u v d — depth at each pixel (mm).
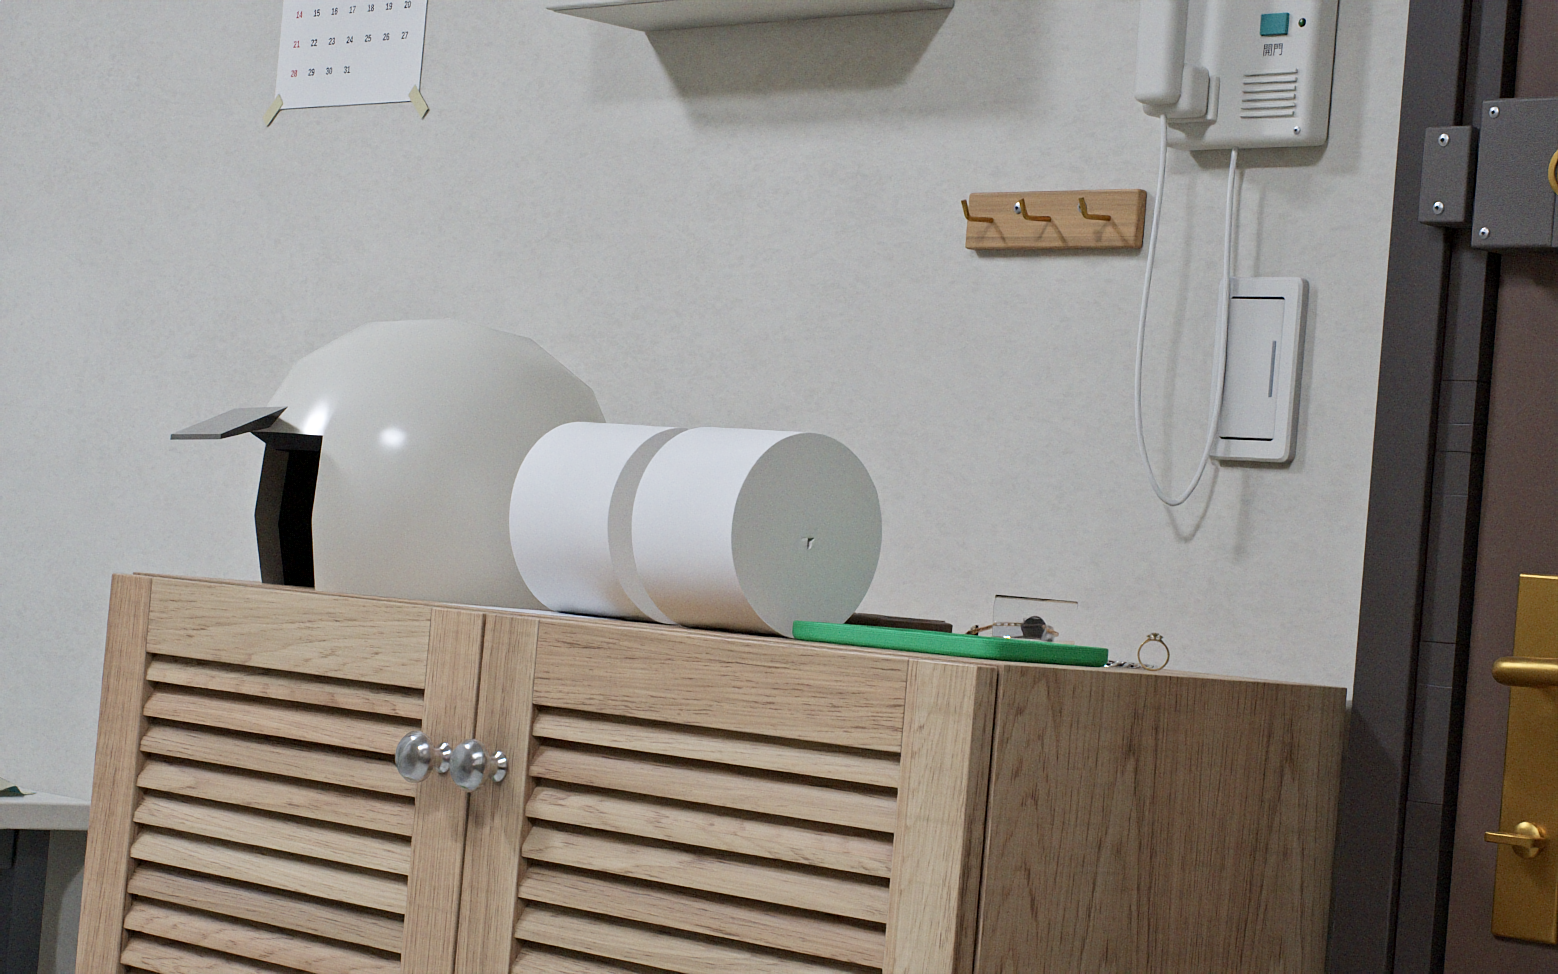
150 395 3292
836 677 2112
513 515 2412
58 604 3375
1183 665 2375
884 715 2081
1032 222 2493
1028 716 2059
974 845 2035
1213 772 2175
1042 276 2496
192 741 2597
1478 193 2192
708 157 2760
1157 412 2409
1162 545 2396
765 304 2699
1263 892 2212
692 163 2773
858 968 2096
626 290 2817
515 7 2948
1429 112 2245
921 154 2592
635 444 2372
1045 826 2073
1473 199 2206
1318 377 2313
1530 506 2186
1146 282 2352
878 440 2600
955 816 2033
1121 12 2462
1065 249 2482
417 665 2403
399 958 2409
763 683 2157
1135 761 2125
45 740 3372
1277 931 2223
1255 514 2341
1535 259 2199
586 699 2274
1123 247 2433
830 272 2651
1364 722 2243
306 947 2479
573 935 2270
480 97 2972
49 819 3233
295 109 3163
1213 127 2360
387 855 2417
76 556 3360
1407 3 2286
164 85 3317
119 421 3326
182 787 2596
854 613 2453
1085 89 2481
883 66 2628
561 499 2382
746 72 2736
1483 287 2215
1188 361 2393
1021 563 2488
